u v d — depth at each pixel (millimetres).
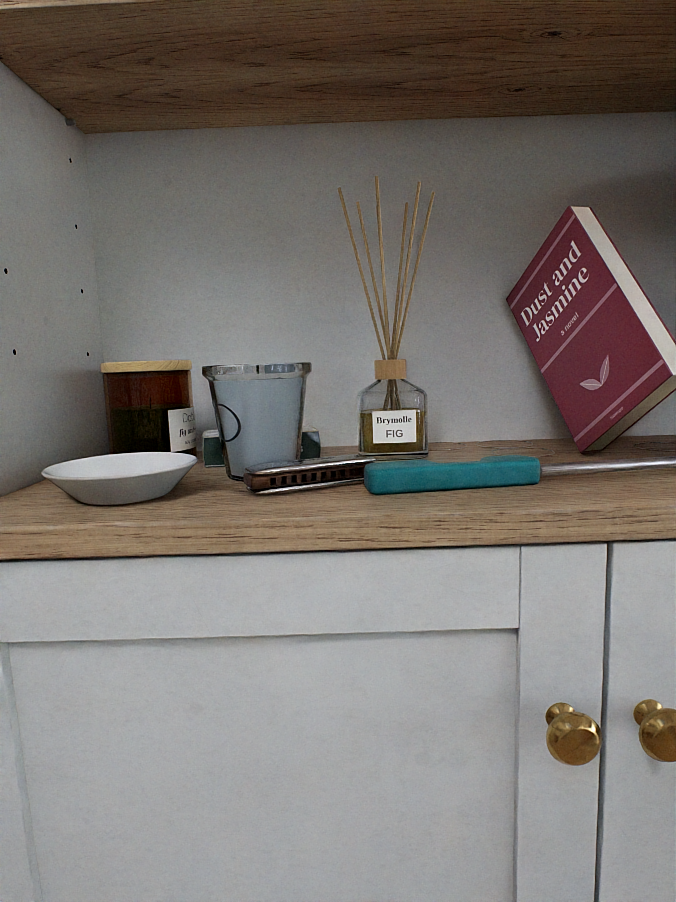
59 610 378
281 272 639
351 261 637
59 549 364
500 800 404
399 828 407
